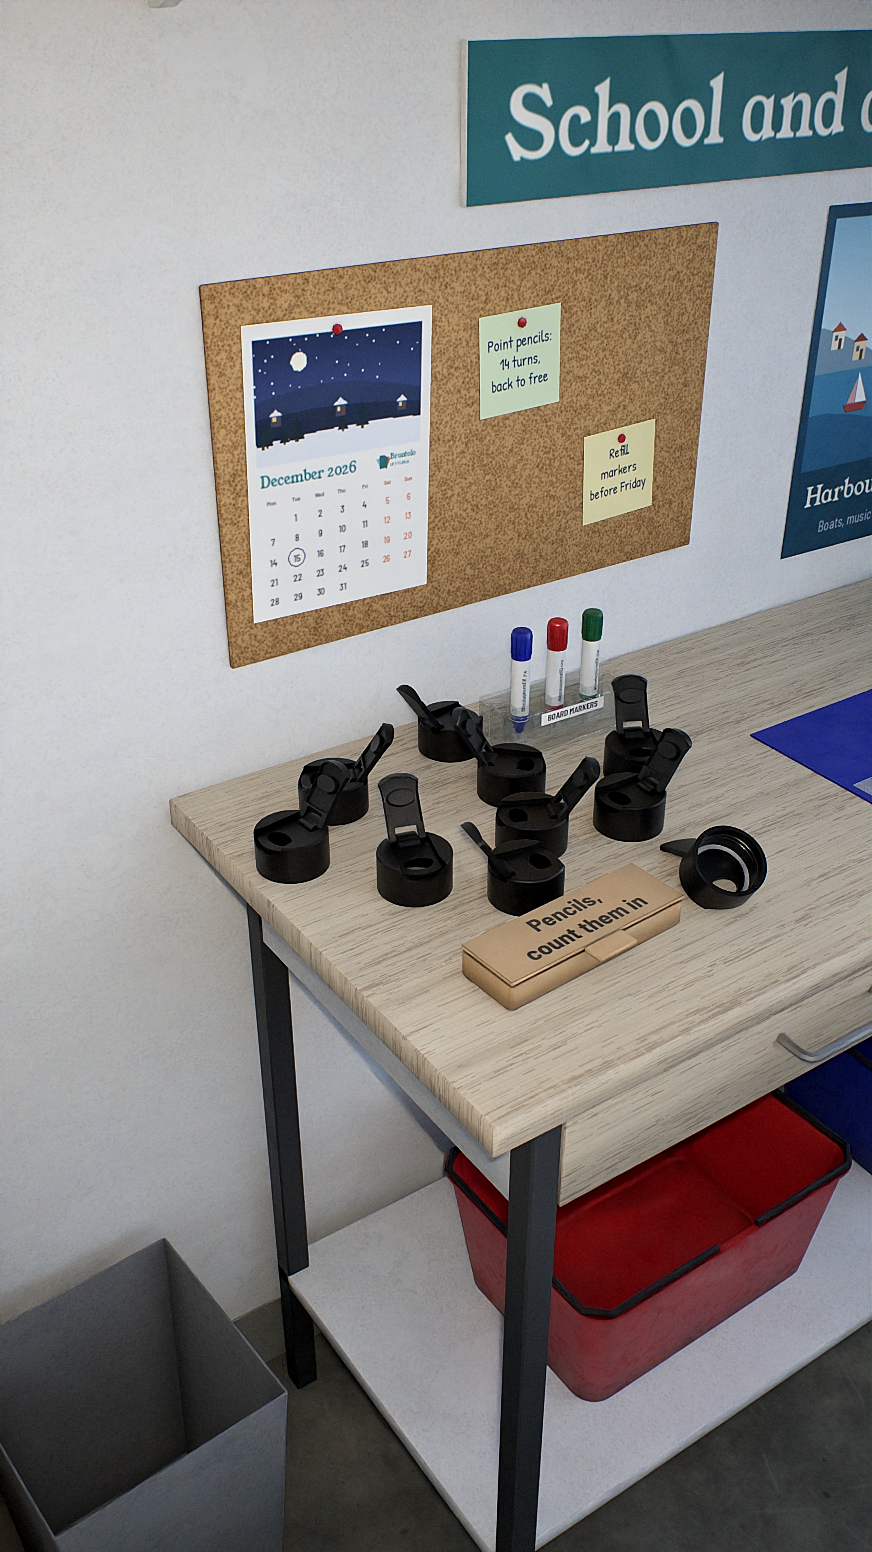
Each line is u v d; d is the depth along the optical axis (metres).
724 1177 1.838
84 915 1.408
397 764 1.457
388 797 1.265
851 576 1.880
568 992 1.141
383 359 1.319
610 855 1.313
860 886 1.270
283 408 1.282
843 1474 1.743
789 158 1.493
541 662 1.619
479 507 1.461
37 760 1.303
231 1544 1.505
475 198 1.299
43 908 1.376
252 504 1.306
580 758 1.469
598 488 1.543
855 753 1.475
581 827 1.354
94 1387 1.622
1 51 1.031
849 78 1.492
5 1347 1.516
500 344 1.387
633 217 1.423
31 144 1.071
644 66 1.341
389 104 1.222
